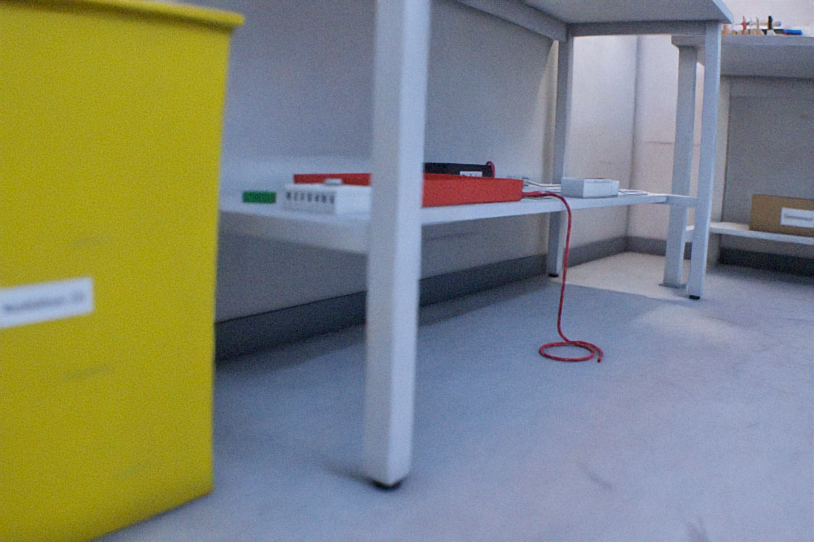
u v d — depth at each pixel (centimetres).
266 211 85.0
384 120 68.1
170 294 63.7
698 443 89.3
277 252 129.1
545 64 207.0
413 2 65.4
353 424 94.3
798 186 242.4
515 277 206.7
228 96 114.1
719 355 132.9
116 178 56.8
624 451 87.0
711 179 182.4
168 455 66.5
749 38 179.5
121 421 61.3
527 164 205.6
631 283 212.3
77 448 57.7
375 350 72.8
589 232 253.9
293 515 69.0
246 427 91.2
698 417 99.0
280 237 79.9
